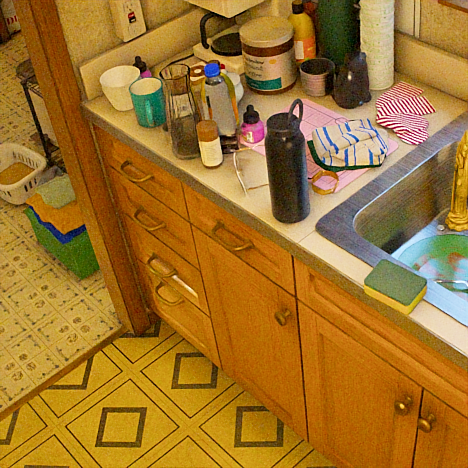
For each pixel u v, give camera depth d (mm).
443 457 1442
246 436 2123
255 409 2189
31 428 2221
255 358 1915
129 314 2386
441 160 1559
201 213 1700
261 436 2117
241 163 1584
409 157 1528
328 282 1409
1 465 2130
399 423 1493
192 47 1995
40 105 3166
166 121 1738
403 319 1238
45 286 2677
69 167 2031
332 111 1685
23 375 2380
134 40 1857
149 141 1685
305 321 1573
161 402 2245
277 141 1302
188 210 1731
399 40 1719
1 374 2392
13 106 3663
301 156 1327
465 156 1474
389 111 1649
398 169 1503
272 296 1632
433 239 1568
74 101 1838
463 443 1347
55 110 1872
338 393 1643
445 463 1447
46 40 1698
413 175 1506
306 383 1747
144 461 2096
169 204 1799
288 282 1536
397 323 1259
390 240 1551
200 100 1789
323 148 1536
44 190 2614
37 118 3069
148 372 2336
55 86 1792
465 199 1563
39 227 2737
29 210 2754
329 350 1570
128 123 1752
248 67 1742
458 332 1186
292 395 1856
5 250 2851
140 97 1661
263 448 2086
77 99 1842
